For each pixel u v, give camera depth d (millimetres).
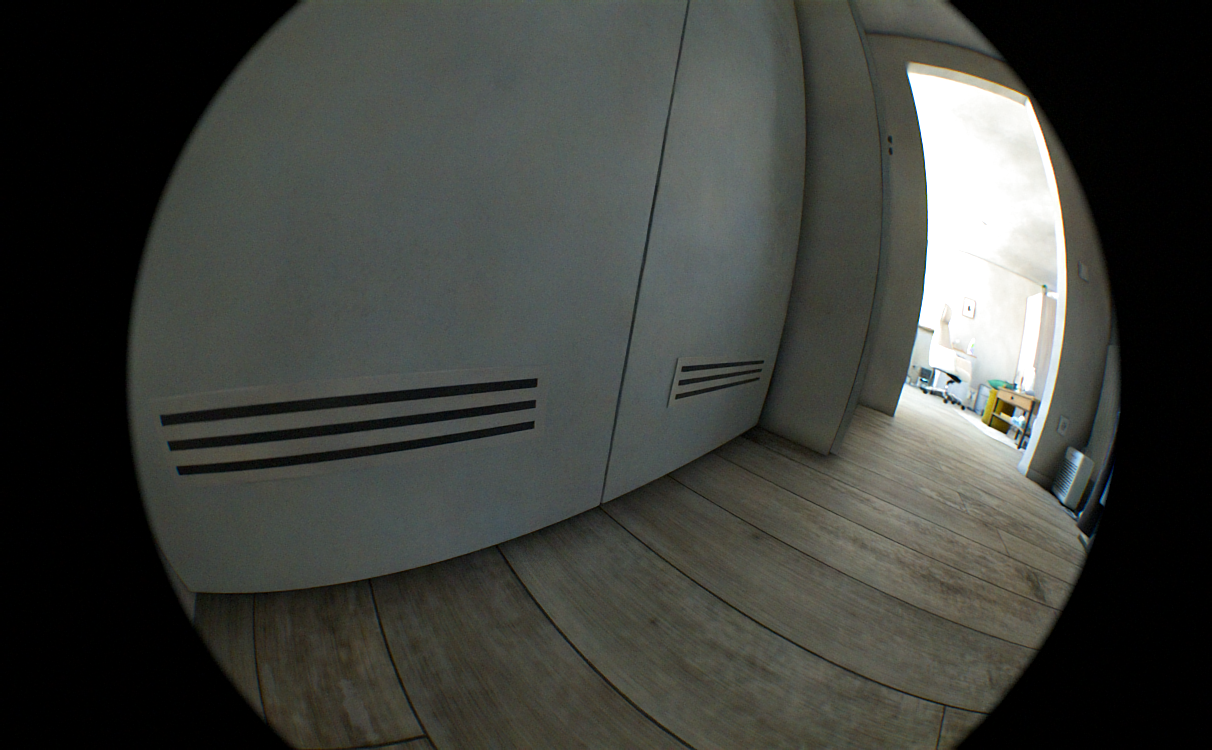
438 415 167
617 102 172
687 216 270
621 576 239
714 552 281
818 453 563
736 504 371
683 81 202
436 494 179
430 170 116
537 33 106
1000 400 1323
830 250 505
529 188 161
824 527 324
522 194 160
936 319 2909
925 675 73
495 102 120
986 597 109
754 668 145
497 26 88
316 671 52
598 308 234
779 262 475
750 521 337
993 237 1462
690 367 352
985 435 1043
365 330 122
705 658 159
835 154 439
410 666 102
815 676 124
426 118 99
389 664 95
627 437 312
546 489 254
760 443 580
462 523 200
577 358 235
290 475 97
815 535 308
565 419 246
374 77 64
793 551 282
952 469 514
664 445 371
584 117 162
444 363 163
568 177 176
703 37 189
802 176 478
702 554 277
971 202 1327
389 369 138
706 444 466
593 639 170
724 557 274
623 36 143
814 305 551
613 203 209
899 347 987
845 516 346
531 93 131
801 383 588
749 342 465
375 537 147
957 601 134
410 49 66
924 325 2998
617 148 191
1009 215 929
